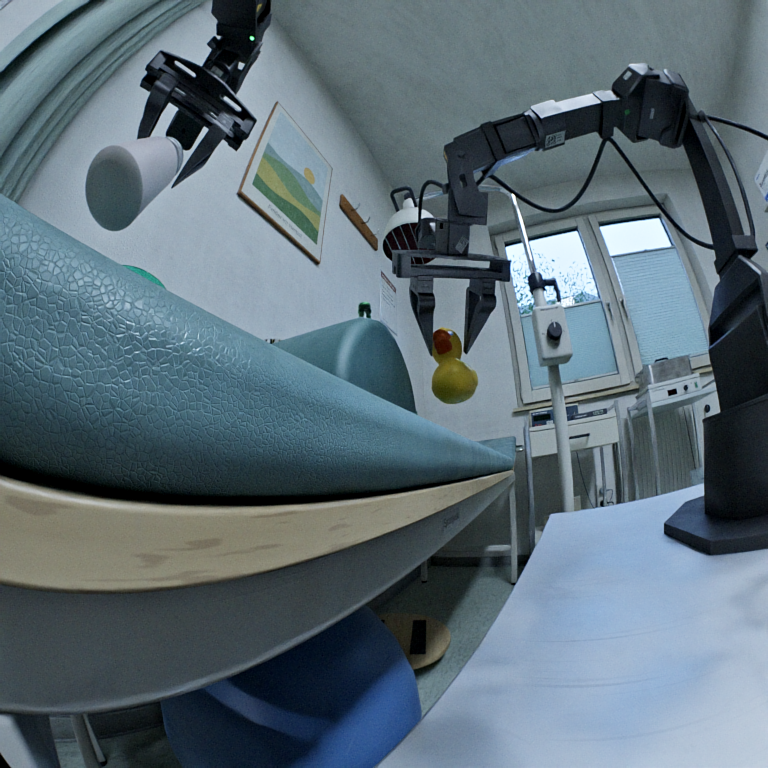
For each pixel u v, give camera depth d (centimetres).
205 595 6.0
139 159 11.3
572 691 5.7
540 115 23.3
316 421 8.7
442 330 35.9
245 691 18.8
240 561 5.8
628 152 154.8
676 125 18.2
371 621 35.8
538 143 25.2
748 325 10.8
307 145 113.2
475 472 33.0
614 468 146.2
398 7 93.9
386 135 175.4
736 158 83.4
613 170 175.7
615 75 103.4
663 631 6.1
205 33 54.0
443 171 205.1
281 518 7.3
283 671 22.0
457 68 128.2
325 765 15.5
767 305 8.6
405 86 141.3
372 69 129.7
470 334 36.9
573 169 186.2
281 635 8.0
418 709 28.5
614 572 13.8
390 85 140.5
